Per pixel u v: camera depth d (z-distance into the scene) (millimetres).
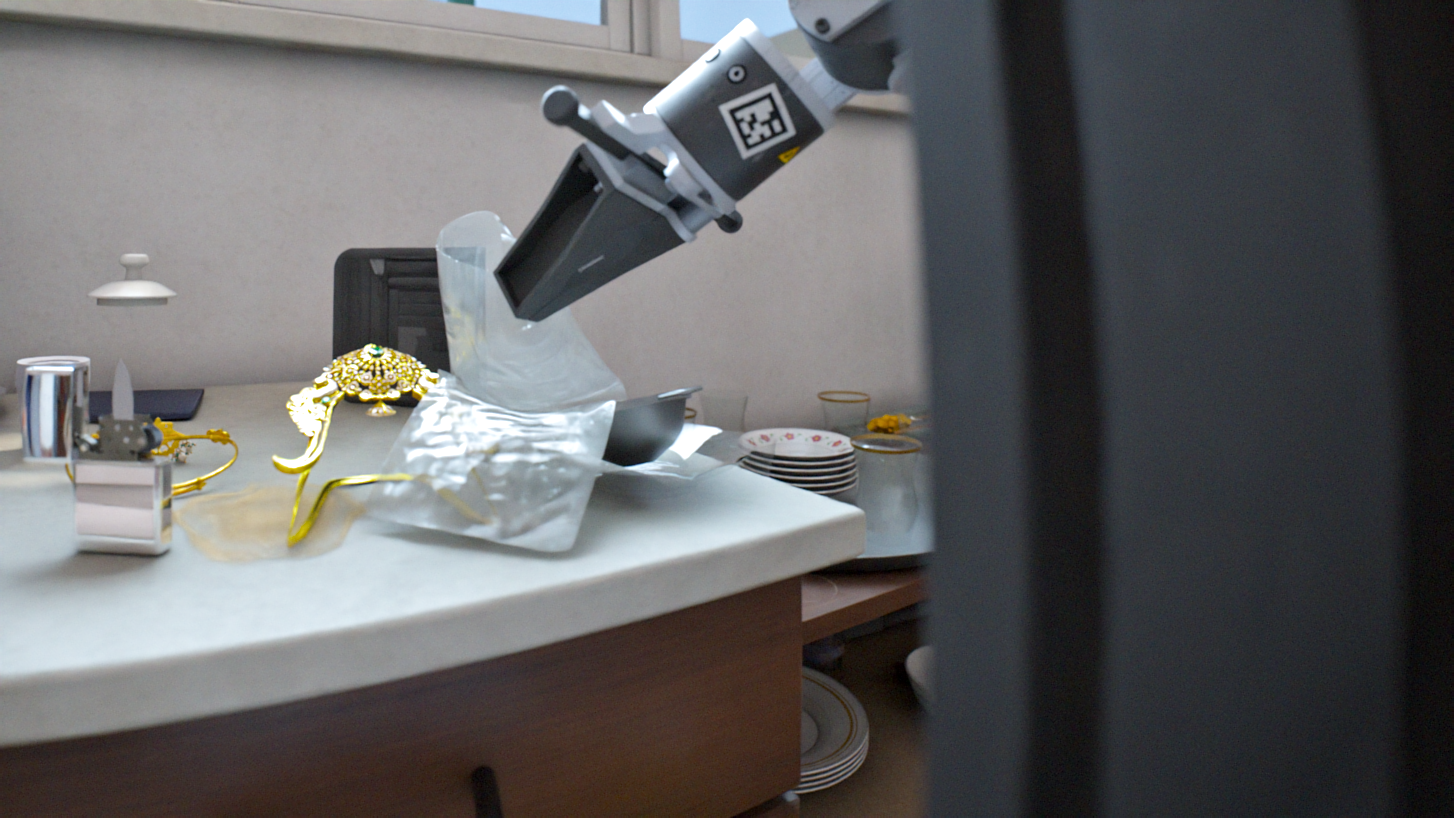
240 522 316
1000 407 74
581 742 287
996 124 77
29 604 228
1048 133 80
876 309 1079
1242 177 58
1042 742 72
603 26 1018
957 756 73
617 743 294
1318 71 54
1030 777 72
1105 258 67
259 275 715
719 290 955
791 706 335
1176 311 62
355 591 253
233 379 692
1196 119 61
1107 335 66
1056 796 71
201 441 461
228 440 409
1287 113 56
